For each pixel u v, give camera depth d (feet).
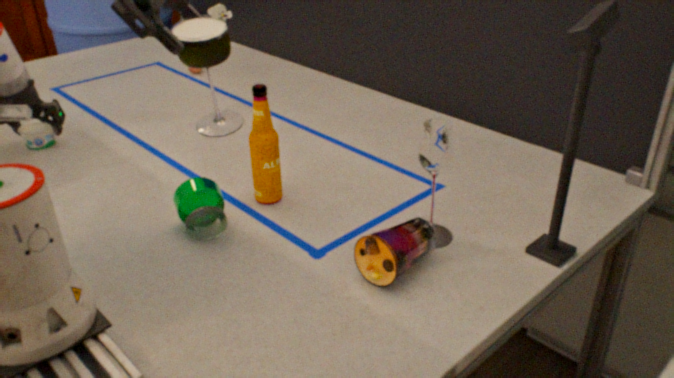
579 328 5.304
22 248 2.309
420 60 4.928
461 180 3.979
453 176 4.028
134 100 5.314
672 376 0.786
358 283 3.067
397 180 3.992
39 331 2.453
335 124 4.801
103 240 3.438
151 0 2.775
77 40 7.383
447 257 3.247
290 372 2.559
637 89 3.747
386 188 3.902
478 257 3.243
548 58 4.103
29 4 12.286
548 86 4.177
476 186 3.907
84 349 2.644
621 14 3.659
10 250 2.283
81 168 4.209
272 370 2.571
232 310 2.904
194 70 5.836
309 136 4.612
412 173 4.072
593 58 2.705
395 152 4.352
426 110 5.021
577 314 5.263
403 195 3.822
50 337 2.478
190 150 4.431
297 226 3.531
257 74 5.868
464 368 2.789
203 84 5.643
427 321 2.817
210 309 2.913
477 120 4.723
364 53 5.370
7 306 2.385
